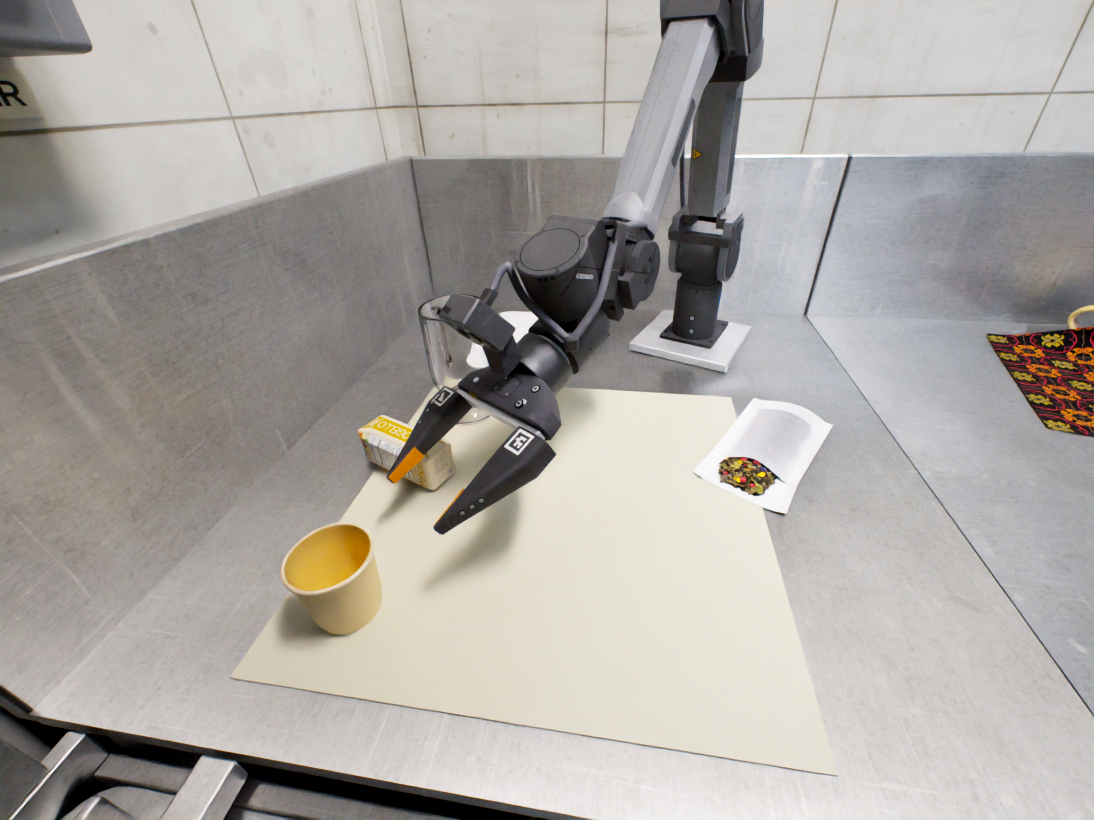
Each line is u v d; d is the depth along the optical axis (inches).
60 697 12.42
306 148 22.20
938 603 14.15
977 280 29.38
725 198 23.37
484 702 12.06
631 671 12.62
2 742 10.21
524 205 30.96
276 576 15.43
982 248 28.37
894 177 27.06
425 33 27.41
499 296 34.77
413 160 30.45
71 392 12.57
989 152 26.25
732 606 14.15
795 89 26.28
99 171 13.72
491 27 26.79
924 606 14.08
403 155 31.27
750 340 29.10
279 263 19.70
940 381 24.65
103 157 13.80
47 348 11.99
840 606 14.13
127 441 14.08
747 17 17.07
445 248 33.37
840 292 31.00
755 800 10.33
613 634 13.49
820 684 12.30
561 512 17.45
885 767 10.78
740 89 20.61
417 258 32.32
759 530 16.55
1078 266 28.14
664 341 28.00
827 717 11.66
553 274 13.54
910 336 29.10
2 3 9.52
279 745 11.40
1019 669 12.52
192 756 14.89
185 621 14.16
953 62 24.69
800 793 10.42
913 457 19.69
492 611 14.17
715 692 12.14
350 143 25.55
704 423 21.90
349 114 25.30
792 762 10.85
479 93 28.66
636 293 17.03
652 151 16.97
